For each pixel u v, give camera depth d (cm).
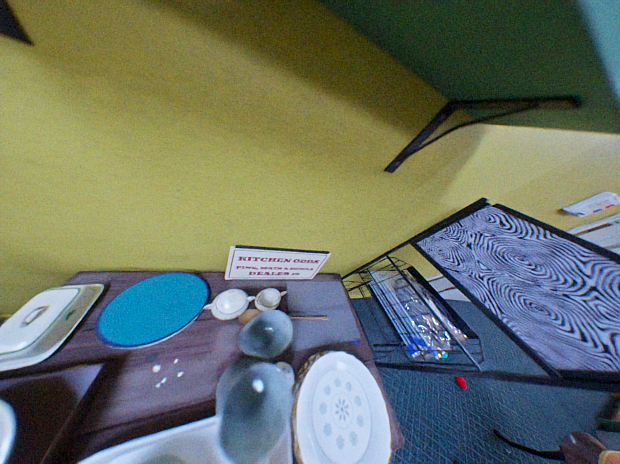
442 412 98.1
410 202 38.7
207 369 35.4
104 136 19.7
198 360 36.0
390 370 107.5
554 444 104.4
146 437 24.6
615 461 61.9
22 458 20.4
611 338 21.8
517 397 121.9
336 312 57.1
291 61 16.4
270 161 25.2
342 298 62.9
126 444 23.6
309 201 33.9
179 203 29.9
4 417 19.3
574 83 11.3
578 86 11.4
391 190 34.3
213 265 54.0
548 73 11.4
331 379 37.0
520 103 15.2
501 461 88.8
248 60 15.9
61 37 13.5
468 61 13.2
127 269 48.8
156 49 14.6
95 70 15.2
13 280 45.6
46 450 21.2
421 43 13.4
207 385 33.5
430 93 20.3
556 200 46.8
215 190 28.5
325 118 21.1
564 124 16.2
